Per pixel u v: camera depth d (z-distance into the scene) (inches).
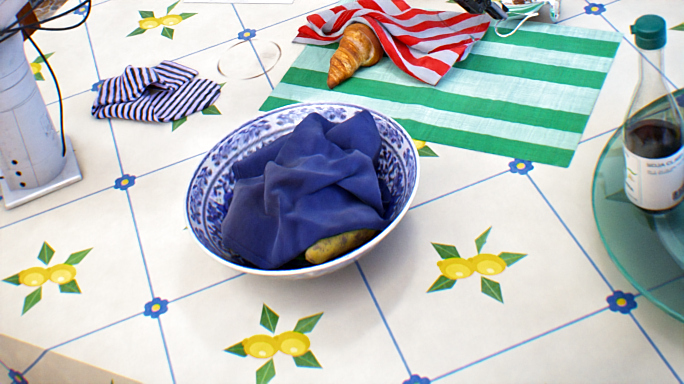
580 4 68.13
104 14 78.26
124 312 54.74
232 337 52.10
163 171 62.96
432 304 51.36
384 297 52.27
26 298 56.89
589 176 56.07
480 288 51.58
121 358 52.38
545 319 49.43
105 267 57.58
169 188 61.67
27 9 83.14
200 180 55.85
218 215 55.27
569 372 46.95
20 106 60.76
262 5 75.18
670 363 46.34
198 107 66.86
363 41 66.33
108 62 73.18
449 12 69.96
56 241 59.95
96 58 73.85
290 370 49.90
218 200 55.94
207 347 51.90
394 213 52.62
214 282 55.20
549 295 50.47
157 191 61.66
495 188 56.69
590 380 46.43
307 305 52.80
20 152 61.98
